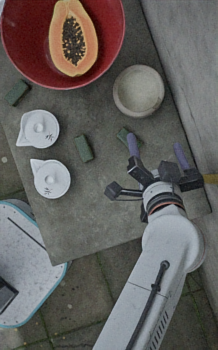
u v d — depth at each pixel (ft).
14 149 3.055
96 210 3.026
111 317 1.427
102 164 3.006
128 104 2.887
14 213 5.094
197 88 2.168
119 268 5.882
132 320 1.393
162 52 2.788
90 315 5.950
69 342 5.996
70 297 5.962
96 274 5.914
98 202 3.022
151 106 2.821
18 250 5.112
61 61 2.797
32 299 5.126
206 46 1.757
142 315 1.370
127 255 5.863
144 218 2.135
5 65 3.032
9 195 5.972
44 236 3.067
